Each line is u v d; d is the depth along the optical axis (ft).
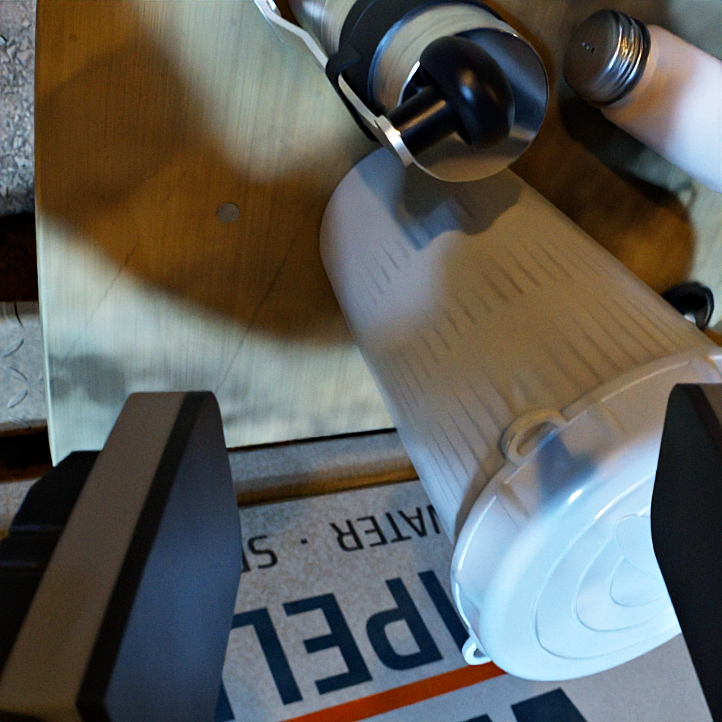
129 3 0.834
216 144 0.997
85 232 0.971
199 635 0.218
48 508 0.204
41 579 0.184
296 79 1.000
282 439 1.377
